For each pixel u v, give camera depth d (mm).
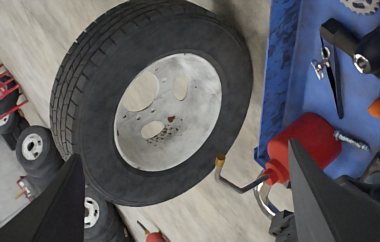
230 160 3884
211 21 2446
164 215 7272
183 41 2393
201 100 2782
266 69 759
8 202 20223
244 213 4374
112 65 2228
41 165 12064
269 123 904
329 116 810
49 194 170
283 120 936
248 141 3408
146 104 4745
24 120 16172
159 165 2682
